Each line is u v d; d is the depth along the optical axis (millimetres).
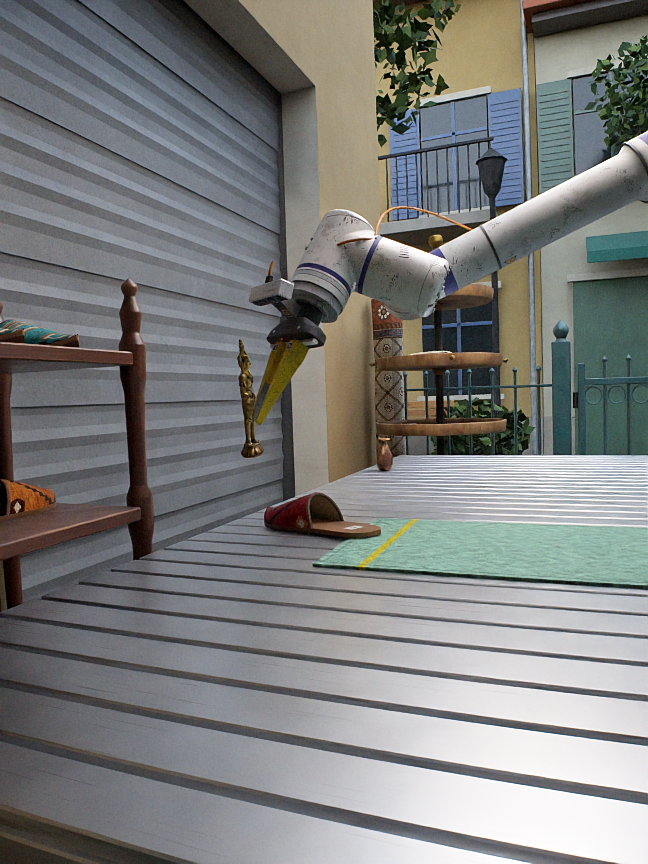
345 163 2698
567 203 1066
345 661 492
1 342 702
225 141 2116
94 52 1532
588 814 298
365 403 2919
